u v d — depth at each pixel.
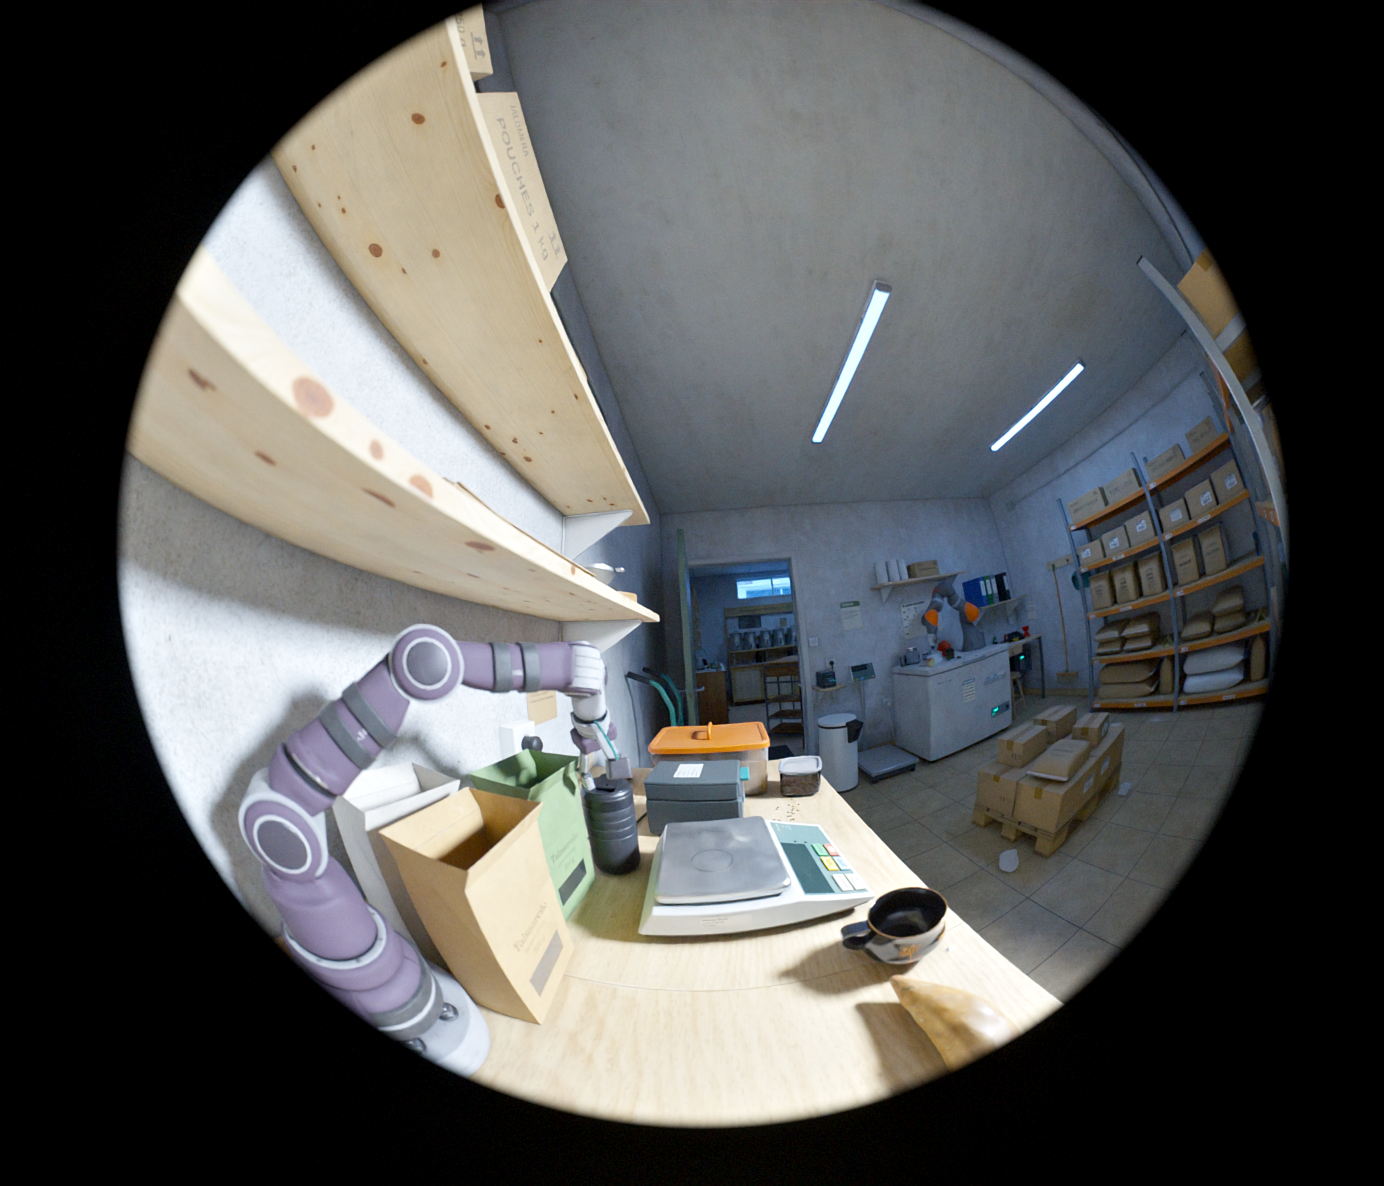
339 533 0.157
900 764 1.878
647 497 2.577
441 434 0.416
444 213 0.148
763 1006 0.084
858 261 0.889
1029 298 0.770
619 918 0.235
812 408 1.835
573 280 0.934
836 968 0.120
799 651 2.867
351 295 0.166
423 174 0.092
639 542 2.129
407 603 0.336
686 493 2.868
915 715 2.180
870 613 2.901
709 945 0.189
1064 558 2.039
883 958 0.104
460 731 0.386
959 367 1.365
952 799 1.269
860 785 1.901
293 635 0.144
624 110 0.337
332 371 0.181
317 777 0.067
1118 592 1.163
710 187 0.641
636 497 0.877
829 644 2.833
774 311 1.176
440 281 0.227
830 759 1.986
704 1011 0.083
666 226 0.781
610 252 0.855
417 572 0.280
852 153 0.455
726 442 2.162
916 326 1.160
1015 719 1.949
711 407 1.805
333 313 0.151
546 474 0.710
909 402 1.727
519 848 0.181
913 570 2.806
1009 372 1.296
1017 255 0.593
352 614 0.235
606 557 1.373
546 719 0.678
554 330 0.354
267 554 0.122
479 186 0.138
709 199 0.686
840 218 0.719
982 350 1.200
